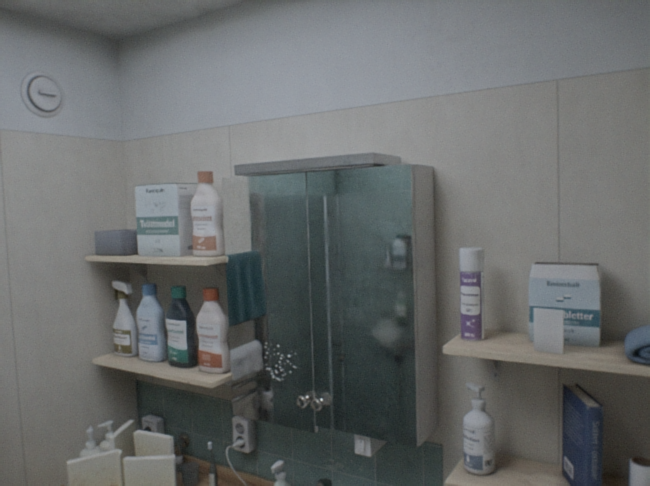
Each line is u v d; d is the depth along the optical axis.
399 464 1.499
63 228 1.814
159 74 1.890
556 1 1.207
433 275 1.390
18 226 1.680
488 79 1.300
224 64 1.731
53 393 1.782
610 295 1.193
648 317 1.156
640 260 1.157
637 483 1.057
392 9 1.416
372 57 1.456
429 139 1.389
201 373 1.675
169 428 1.992
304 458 1.672
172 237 1.695
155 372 1.709
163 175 1.914
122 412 2.021
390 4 1.418
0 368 1.631
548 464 1.275
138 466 1.569
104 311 1.954
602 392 1.215
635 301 1.168
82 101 1.872
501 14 1.272
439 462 1.435
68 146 1.827
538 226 1.264
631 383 1.182
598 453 1.074
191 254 1.730
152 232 1.735
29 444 1.709
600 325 1.139
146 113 1.939
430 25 1.365
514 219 1.292
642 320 1.163
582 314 1.146
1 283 1.635
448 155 1.366
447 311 1.397
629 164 1.155
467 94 1.329
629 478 1.080
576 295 1.149
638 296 1.164
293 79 1.595
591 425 1.072
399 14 1.407
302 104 1.585
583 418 1.094
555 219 1.243
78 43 1.855
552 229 1.248
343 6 1.491
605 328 1.203
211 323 1.651
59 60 1.795
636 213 1.155
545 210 1.253
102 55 1.939
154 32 1.889
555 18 1.211
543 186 1.252
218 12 1.729
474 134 1.327
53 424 1.781
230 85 1.723
